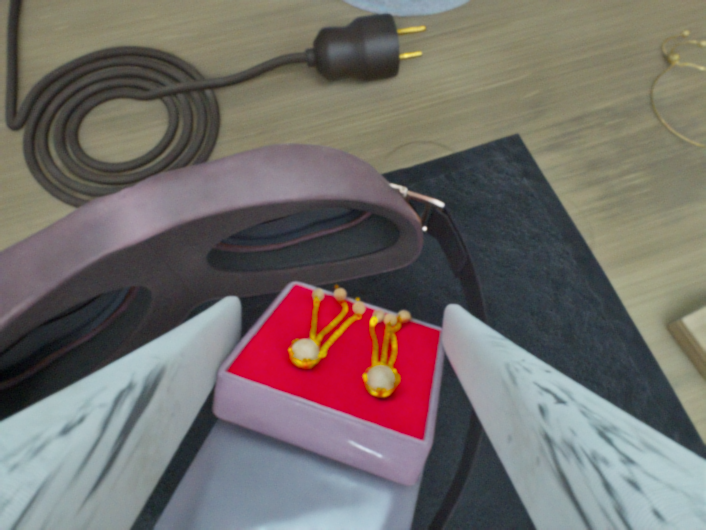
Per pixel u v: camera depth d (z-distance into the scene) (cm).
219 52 31.4
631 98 30.8
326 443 8.9
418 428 8.9
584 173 28.7
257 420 9.1
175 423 6.9
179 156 28.5
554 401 6.0
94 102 29.2
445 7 32.8
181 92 29.6
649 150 29.4
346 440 8.8
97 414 5.1
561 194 28.1
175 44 31.6
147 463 5.9
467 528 21.3
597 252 26.8
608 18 33.2
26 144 27.9
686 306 25.8
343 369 9.8
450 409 23.1
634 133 29.8
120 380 5.9
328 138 29.2
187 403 7.4
